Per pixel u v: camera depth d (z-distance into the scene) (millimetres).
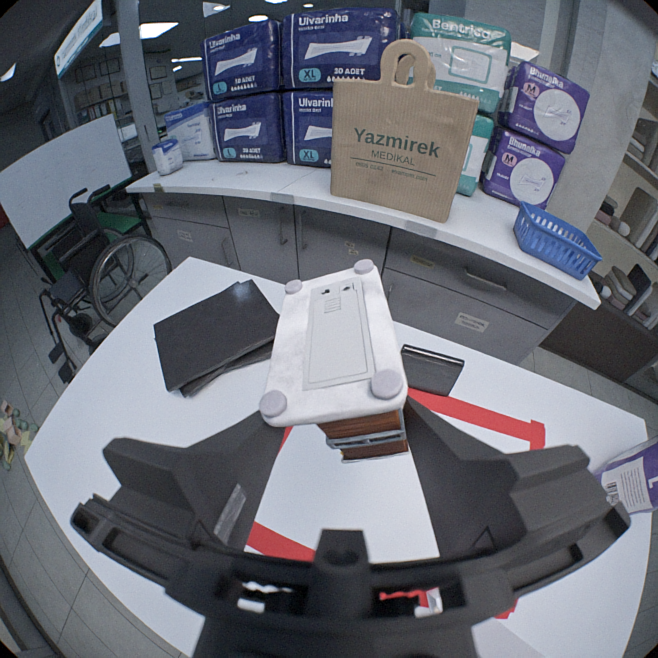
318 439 364
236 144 791
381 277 821
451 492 65
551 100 373
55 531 519
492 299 661
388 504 302
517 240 521
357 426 108
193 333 426
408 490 314
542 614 136
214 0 1011
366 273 131
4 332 1277
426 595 208
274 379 99
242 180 701
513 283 590
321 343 105
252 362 432
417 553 252
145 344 459
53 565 384
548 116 417
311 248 827
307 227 767
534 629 121
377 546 263
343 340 102
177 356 393
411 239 650
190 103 6161
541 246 526
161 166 806
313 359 100
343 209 585
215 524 55
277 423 86
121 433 335
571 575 166
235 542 64
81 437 312
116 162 1401
